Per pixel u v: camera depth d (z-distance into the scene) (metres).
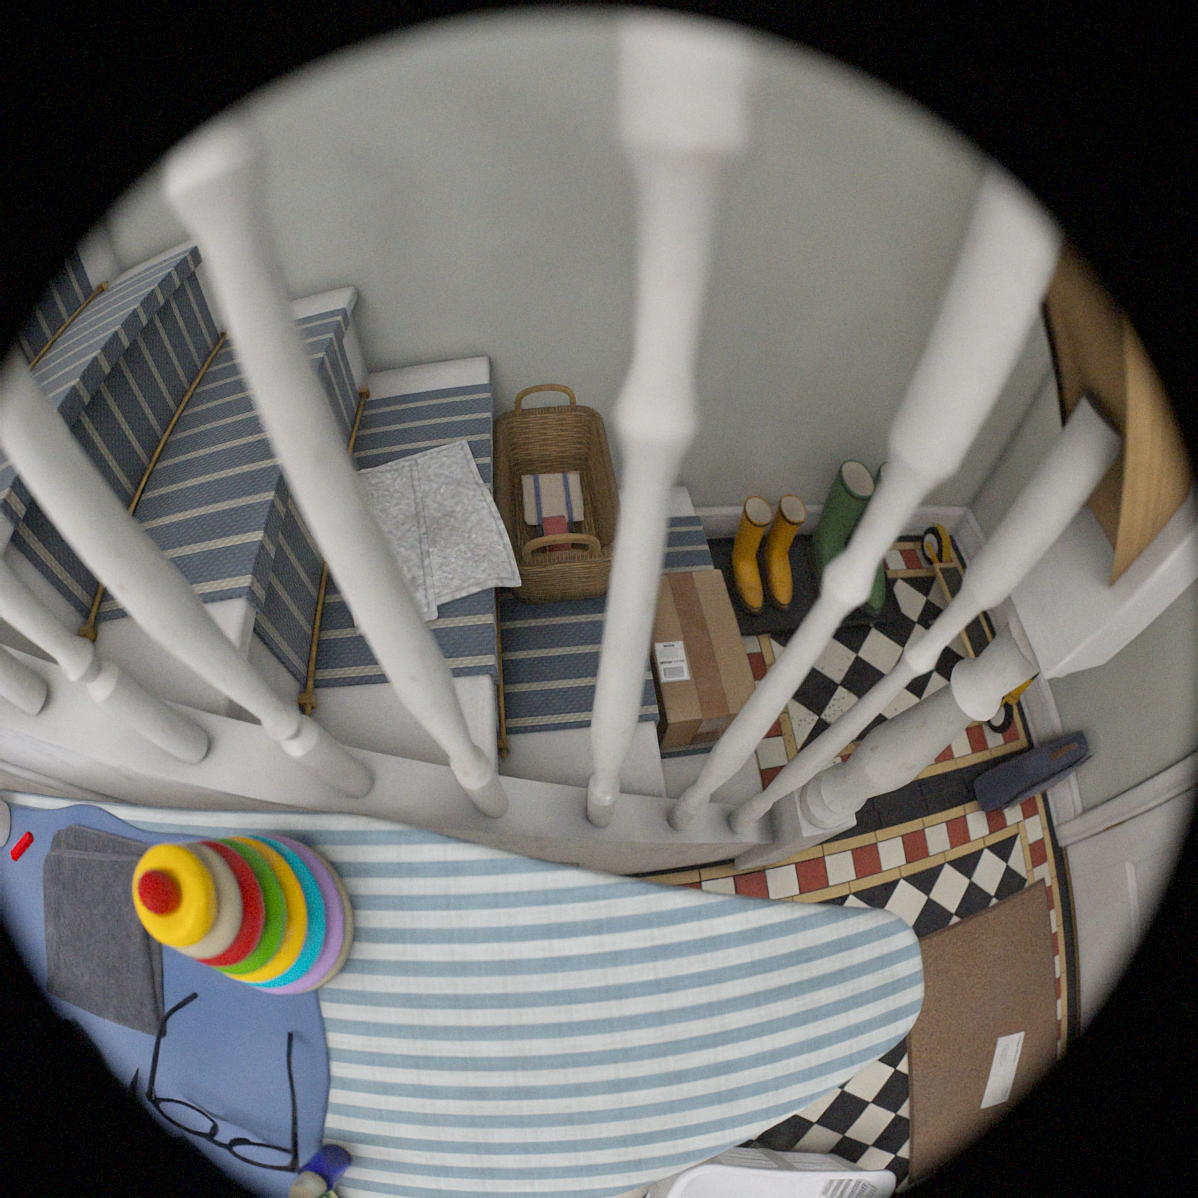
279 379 0.133
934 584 1.553
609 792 0.540
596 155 0.677
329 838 0.379
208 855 0.250
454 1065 0.302
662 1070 0.301
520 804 0.608
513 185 0.718
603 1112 0.286
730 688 1.004
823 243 0.822
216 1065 0.278
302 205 0.666
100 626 0.496
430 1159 0.261
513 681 0.931
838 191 0.711
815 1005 0.318
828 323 0.996
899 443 0.186
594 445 1.052
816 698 1.380
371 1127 0.271
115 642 0.486
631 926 0.354
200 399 0.682
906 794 1.248
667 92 0.073
